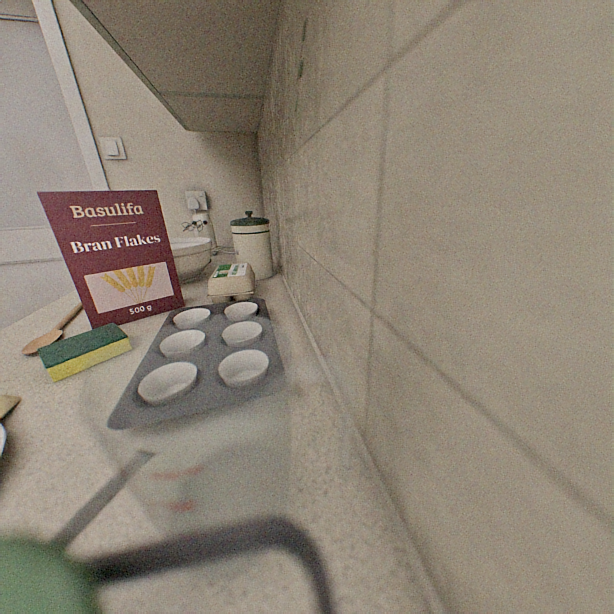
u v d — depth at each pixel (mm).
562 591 80
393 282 157
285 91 411
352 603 154
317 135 273
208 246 751
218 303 532
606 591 69
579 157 64
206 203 1225
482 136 88
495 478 100
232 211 1293
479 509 110
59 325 496
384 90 142
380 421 201
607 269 61
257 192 1289
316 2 229
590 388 67
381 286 173
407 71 122
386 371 181
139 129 1090
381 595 156
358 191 190
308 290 420
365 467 229
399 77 128
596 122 60
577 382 70
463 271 103
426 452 144
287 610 152
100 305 482
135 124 1081
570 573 77
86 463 242
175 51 496
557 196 69
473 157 93
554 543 81
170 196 1205
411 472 163
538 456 83
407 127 127
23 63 1140
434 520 144
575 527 75
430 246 121
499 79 81
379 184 160
